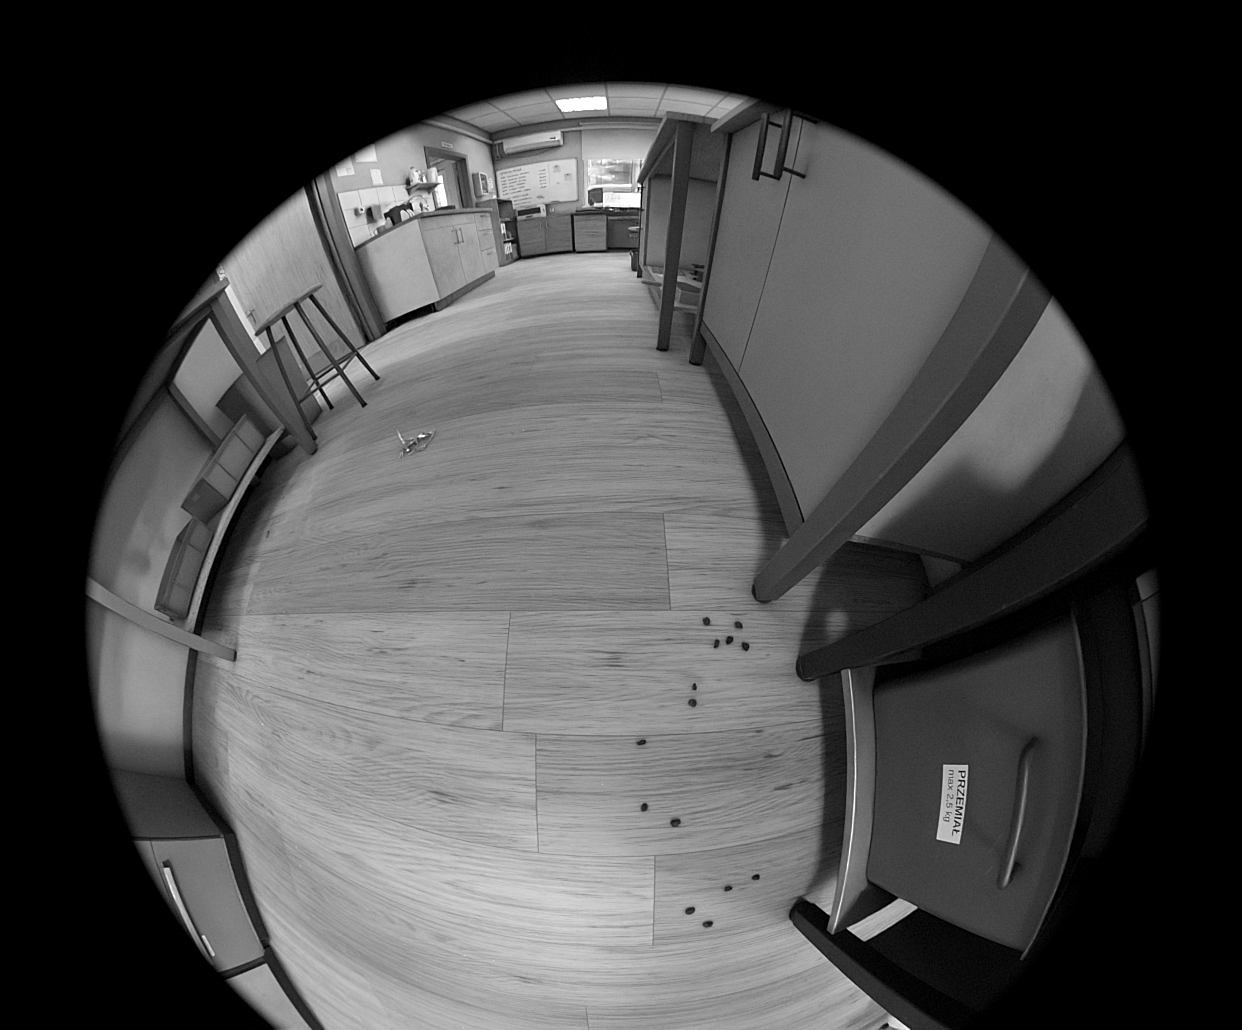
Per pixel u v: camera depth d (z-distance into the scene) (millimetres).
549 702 434
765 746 416
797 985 234
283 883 226
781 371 315
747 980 259
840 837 358
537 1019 214
